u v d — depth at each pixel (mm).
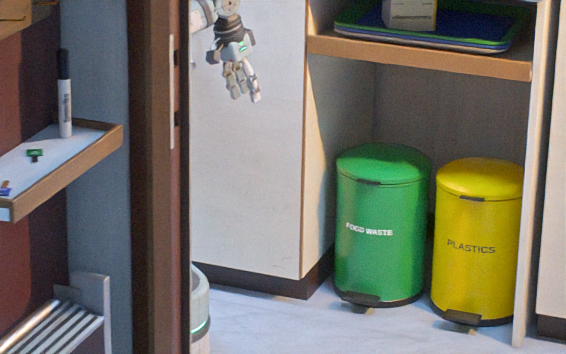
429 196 4550
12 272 2395
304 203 4072
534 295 4078
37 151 2325
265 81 3975
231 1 3388
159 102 2421
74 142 2366
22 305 2439
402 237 4112
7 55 2288
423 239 4171
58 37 2421
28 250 2431
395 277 4147
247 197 4103
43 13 2341
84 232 2557
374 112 4527
